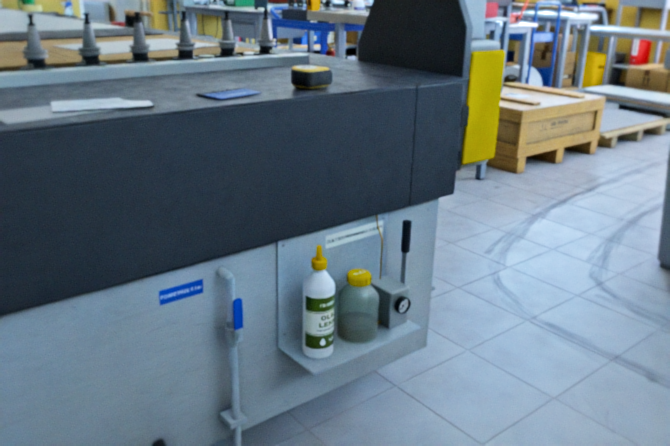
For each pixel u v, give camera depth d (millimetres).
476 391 1755
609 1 6989
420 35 1639
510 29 4632
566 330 2078
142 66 1421
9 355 1021
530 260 2608
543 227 2969
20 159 926
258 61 1604
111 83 1321
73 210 997
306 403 1690
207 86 1305
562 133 4030
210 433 1341
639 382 1807
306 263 1368
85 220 1014
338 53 3759
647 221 3079
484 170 3653
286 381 1439
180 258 1146
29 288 988
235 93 1205
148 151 1049
